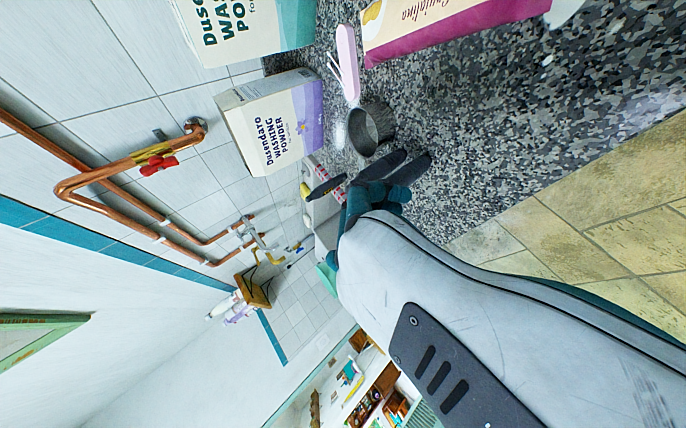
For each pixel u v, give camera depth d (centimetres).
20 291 45.0
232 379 141.0
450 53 20.3
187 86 38.6
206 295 110.2
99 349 79.7
